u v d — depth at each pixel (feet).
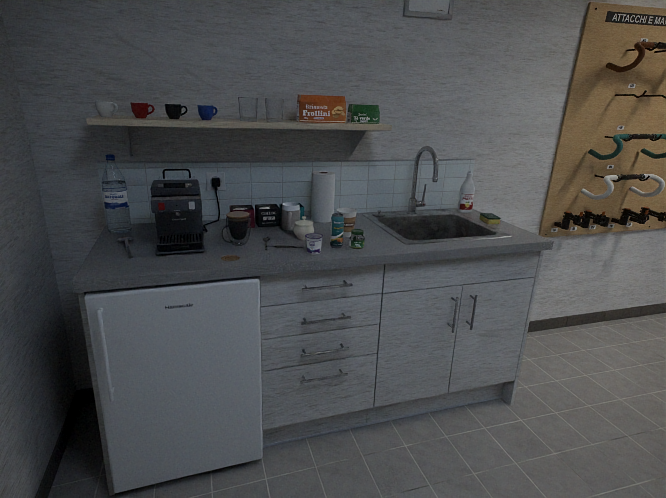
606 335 9.617
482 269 6.145
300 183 6.908
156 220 5.358
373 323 5.859
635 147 8.782
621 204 9.173
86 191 6.024
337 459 6.052
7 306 4.666
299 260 5.127
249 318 5.112
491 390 7.316
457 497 5.569
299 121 6.074
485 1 6.919
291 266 5.064
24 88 5.460
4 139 4.911
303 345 5.623
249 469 5.849
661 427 6.971
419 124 7.238
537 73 7.621
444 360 6.480
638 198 9.264
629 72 8.148
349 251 5.490
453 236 7.516
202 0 5.731
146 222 6.377
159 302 4.715
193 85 6.008
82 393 6.895
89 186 6.015
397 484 5.708
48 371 5.733
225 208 6.666
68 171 5.883
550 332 9.632
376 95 6.852
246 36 6.019
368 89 6.781
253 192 6.720
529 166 8.207
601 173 8.734
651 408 7.387
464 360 6.607
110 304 4.562
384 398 6.351
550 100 7.880
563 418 7.037
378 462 6.030
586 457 6.301
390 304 5.846
